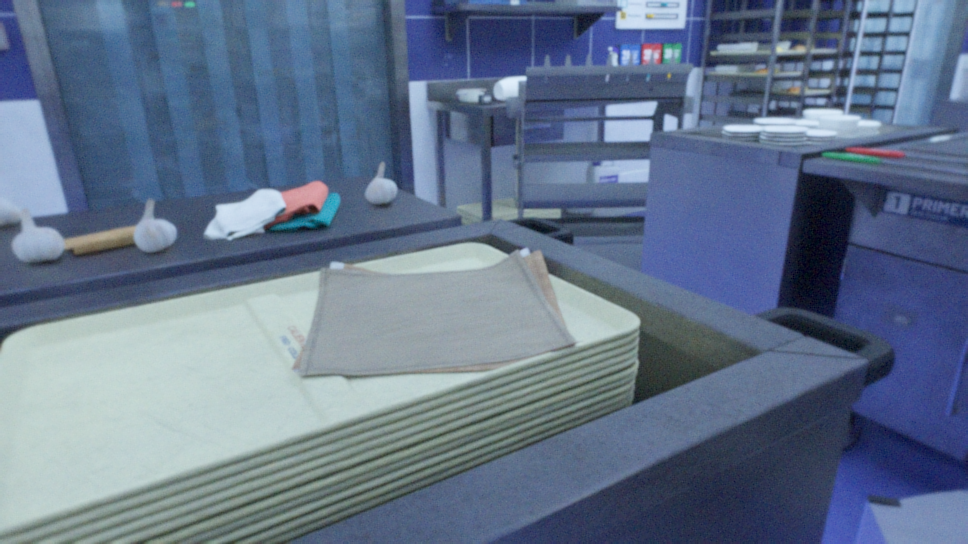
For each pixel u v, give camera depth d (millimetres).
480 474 407
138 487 377
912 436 1630
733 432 459
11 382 517
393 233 992
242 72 7202
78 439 452
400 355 559
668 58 4237
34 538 357
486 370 536
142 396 507
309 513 459
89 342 605
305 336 598
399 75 3318
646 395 764
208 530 413
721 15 4199
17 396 506
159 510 393
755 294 1773
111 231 983
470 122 3213
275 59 7399
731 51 4237
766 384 507
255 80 6741
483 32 3511
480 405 503
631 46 4031
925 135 1863
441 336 595
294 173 6383
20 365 553
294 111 7086
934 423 1577
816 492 574
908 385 1614
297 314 660
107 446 443
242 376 535
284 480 432
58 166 2660
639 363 764
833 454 569
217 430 459
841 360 542
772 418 483
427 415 477
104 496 369
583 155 2545
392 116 3450
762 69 4098
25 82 2525
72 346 597
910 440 1911
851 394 542
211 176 6323
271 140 7232
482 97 3073
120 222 1047
